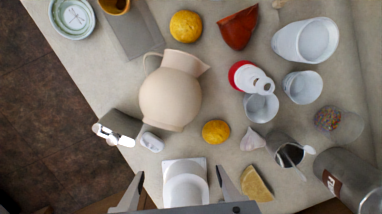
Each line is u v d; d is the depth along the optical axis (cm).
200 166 60.0
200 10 48.4
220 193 65.4
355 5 49.1
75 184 162.8
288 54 43.5
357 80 56.8
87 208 140.2
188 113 42.5
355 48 54.0
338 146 63.2
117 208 18.2
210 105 56.0
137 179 23.5
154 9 47.6
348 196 50.7
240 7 48.8
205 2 48.0
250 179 61.2
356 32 52.0
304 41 40.6
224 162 61.9
